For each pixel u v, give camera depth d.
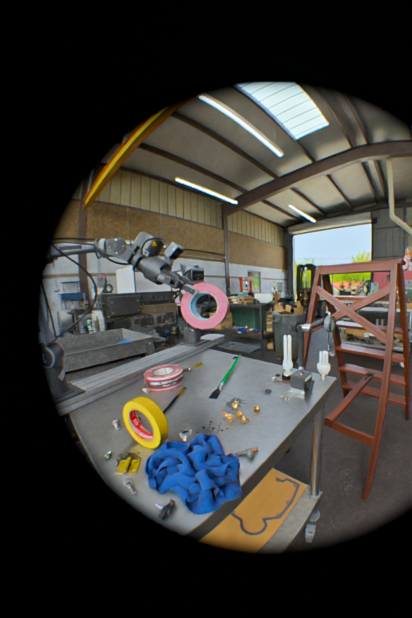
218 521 0.281
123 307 2.223
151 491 0.297
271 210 9.700
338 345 1.812
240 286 8.778
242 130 4.506
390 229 9.157
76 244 0.481
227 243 8.404
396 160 5.710
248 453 0.390
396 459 1.292
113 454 0.370
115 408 0.546
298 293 8.123
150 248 0.564
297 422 0.503
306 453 1.429
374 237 9.611
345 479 1.180
